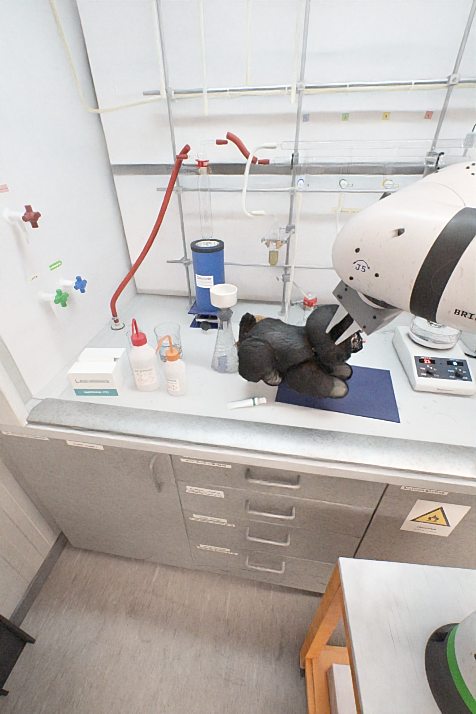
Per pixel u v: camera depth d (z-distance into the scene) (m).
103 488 1.000
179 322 1.264
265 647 1.146
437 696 0.468
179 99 0.999
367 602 0.574
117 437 0.788
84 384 0.891
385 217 0.298
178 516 1.024
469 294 0.255
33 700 1.046
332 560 1.021
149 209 1.214
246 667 1.104
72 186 0.999
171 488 0.930
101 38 0.945
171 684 1.072
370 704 0.471
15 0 0.749
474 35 0.816
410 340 0.996
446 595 0.580
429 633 0.537
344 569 0.618
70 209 0.999
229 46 0.908
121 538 1.207
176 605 1.254
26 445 0.928
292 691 1.054
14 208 0.797
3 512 1.100
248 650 1.140
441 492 0.735
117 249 1.293
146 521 1.085
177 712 1.020
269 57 0.907
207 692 1.055
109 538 1.227
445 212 0.274
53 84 0.886
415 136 0.954
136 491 0.976
